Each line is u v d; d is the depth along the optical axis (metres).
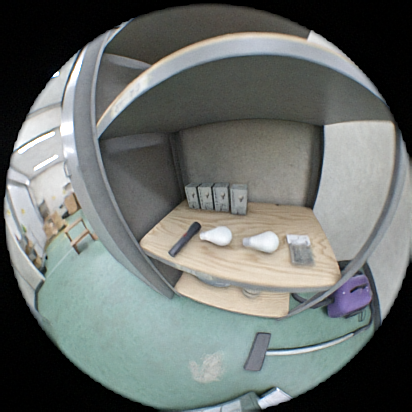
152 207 0.505
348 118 0.078
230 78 0.098
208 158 0.557
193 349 0.329
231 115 0.325
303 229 0.342
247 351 0.286
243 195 0.435
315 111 0.145
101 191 0.271
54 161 1.510
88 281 0.634
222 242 0.323
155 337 0.374
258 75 0.081
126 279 0.760
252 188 0.556
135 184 0.404
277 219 0.420
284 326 0.360
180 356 0.279
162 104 0.163
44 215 1.408
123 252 0.360
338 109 0.076
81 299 0.420
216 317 0.518
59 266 0.626
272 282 0.219
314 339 0.179
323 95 0.065
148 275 0.478
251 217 0.458
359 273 0.310
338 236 0.444
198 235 0.407
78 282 0.570
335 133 0.235
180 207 0.612
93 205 0.248
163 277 0.494
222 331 0.430
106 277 0.739
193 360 0.260
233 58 0.051
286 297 0.451
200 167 0.599
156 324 0.461
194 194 0.534
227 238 0.323
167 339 0.376
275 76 0.073
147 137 0.408
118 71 0.124
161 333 0.408
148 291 0.685
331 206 0.405
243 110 0.265
